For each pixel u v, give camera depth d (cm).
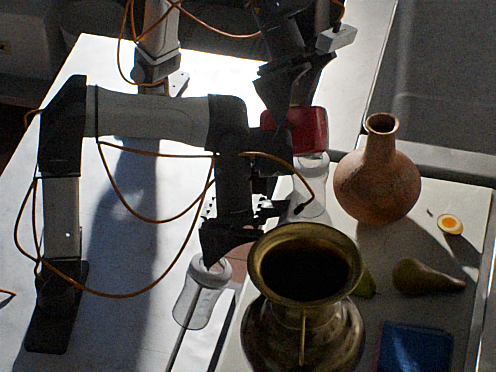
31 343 211.8
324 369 187.5
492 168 246.4
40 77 365.7
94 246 228.2
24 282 222.4
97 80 260.3
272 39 203.1
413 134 297.5
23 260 226.0
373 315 221.2
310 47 202.1
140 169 241.9
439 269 228.5
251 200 199.7
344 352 188.6
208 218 198.6
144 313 217.2
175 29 236.9
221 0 390.0
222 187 196.9
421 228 235.5
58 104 189.4
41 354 211.3
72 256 205.2
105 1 359.8
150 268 224.4
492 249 233.3
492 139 296.0
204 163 242.8
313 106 205.2
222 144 189.4
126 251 227.2
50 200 197.5
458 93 303.9
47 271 207.3
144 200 236.1
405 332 216.0
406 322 220.1
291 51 202.8
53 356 211.0
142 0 392.3
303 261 191.2
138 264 225.0
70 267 207.0
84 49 267.3
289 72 201.4
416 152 249.8
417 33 295.3
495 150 293.4
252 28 362.4
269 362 188.3
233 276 342.6
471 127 299.0
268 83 203.1
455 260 229.9
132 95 188.7
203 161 243.2
